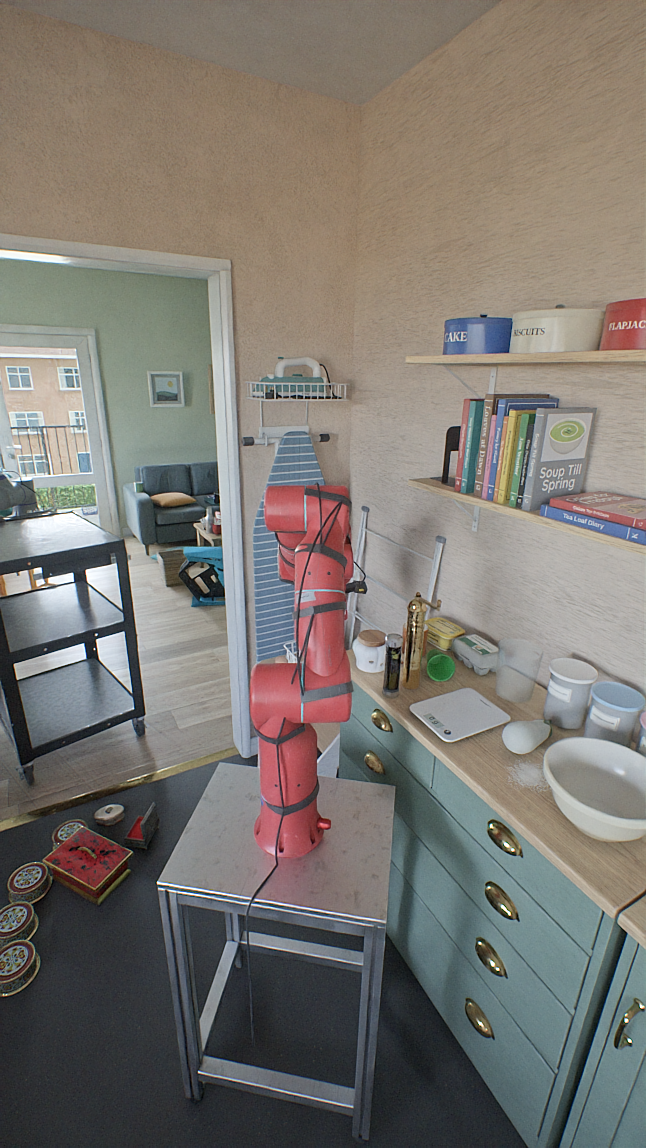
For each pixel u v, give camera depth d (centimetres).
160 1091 138.3
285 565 145.6
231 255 184.6
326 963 158.0
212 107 168.2
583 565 140.1
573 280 130.0
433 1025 153.4
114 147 159.7
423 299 177.1
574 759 116.1
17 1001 157.4
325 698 103.0
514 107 136.5
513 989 123.4
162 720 284.8
